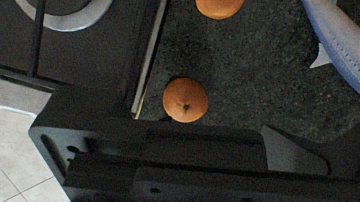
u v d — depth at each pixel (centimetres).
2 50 38.1
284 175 6.9
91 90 8.1
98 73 39.1
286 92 39.2
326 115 40.3
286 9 36.0
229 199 6.2
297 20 36.4
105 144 7.6
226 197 6.1
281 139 14.7
